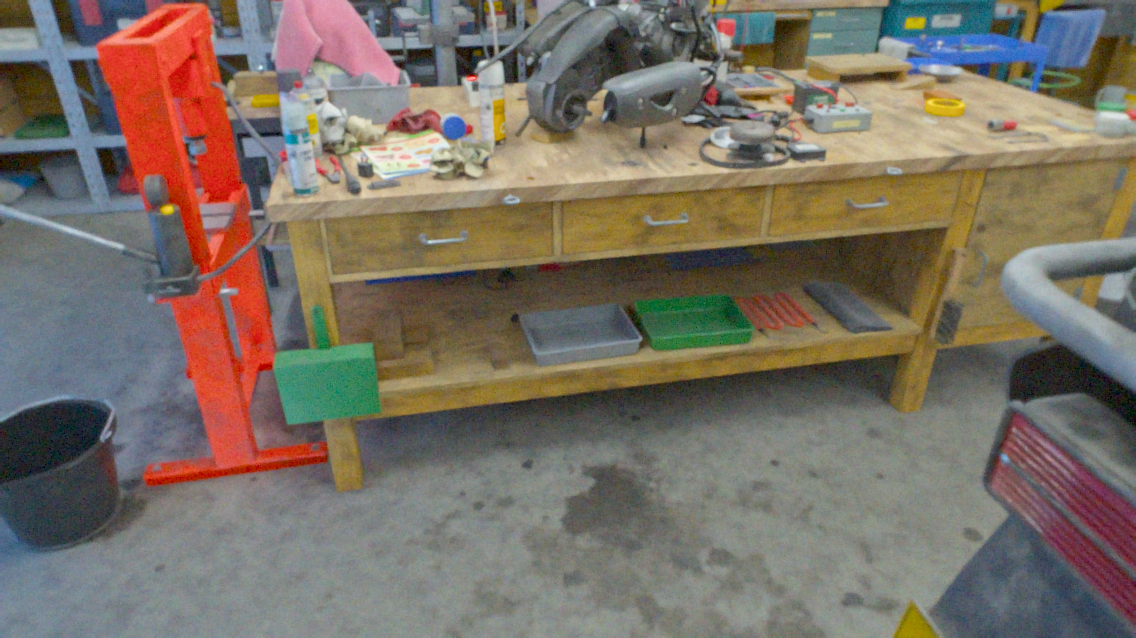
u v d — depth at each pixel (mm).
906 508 2072
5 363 2686
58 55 3530
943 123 2257
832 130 2165
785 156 1933
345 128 2011
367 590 1827
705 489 2134
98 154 4226
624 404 2481
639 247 1960
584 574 1870
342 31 2274
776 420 2409
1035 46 3167
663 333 2256
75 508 1891
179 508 2066
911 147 2052
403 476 2178
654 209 1914
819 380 2604
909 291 2364
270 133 2931
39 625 1744
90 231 3697
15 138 3689
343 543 1957
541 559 1911
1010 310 2331
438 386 2030
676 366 2177
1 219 3748
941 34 4344
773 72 2823
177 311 1912
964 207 2114
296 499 2096
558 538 1973
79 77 4046
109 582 1849
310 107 1881
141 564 1897
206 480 2163
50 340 2820
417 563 1900
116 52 1619
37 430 2027
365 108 2200
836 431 2362
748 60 4728
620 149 2034
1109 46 5224
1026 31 4451
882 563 1905
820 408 2465
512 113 2350
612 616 1764
